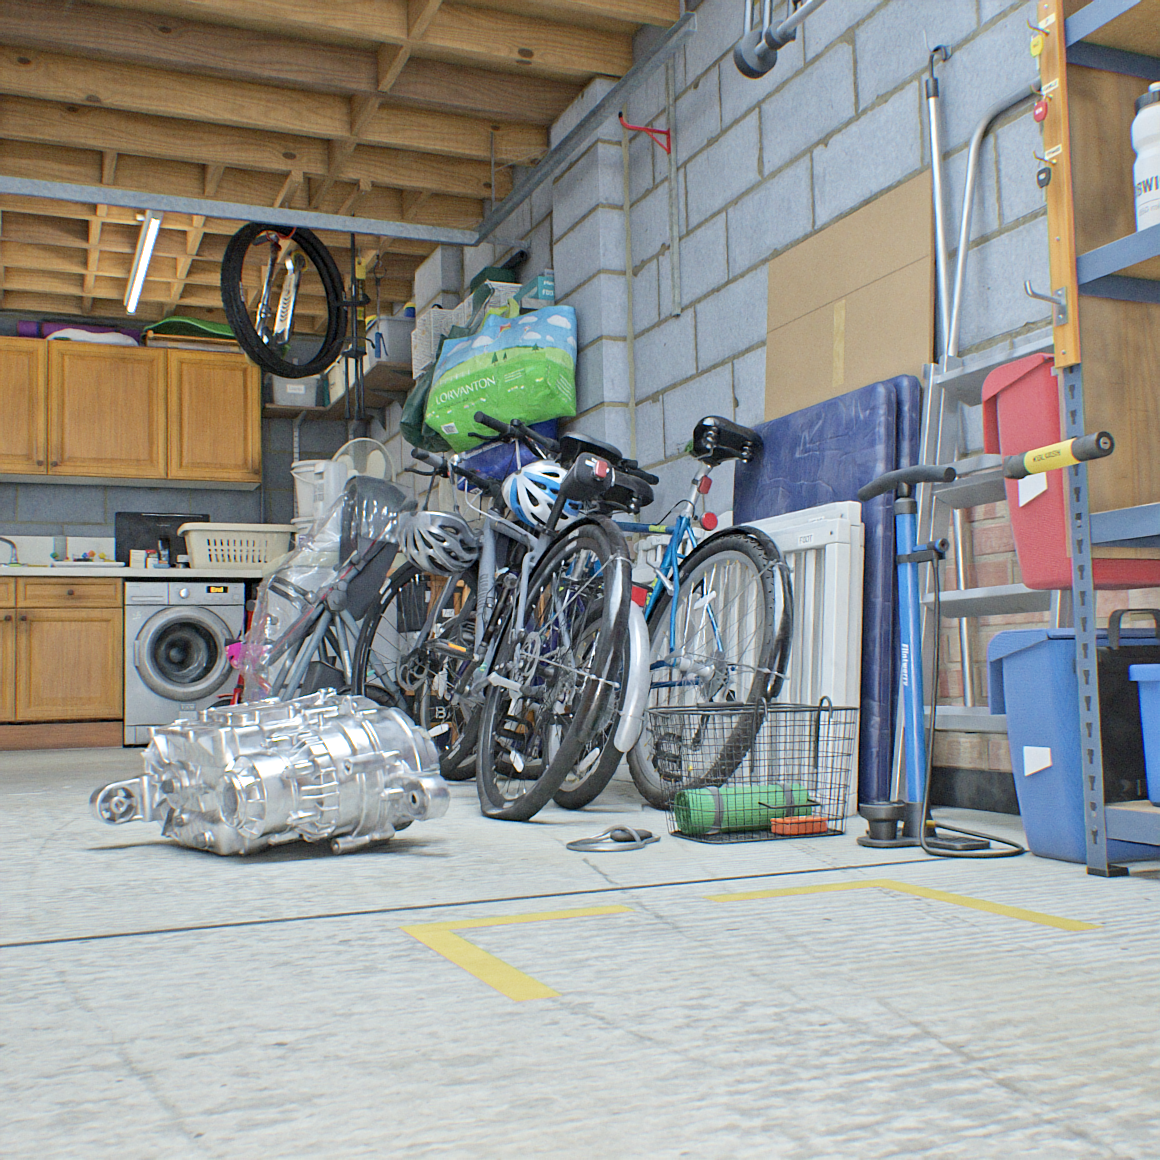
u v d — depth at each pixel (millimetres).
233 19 4318
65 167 5269
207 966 1410
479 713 3650
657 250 4234
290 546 7624
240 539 7271
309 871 2108
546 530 3251
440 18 4227
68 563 6672
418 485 6414
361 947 1492
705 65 3942
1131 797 2004
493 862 2163
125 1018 1196
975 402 2713
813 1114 892
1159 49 2036
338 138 4925
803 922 1580
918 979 1275
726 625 3240
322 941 1532
